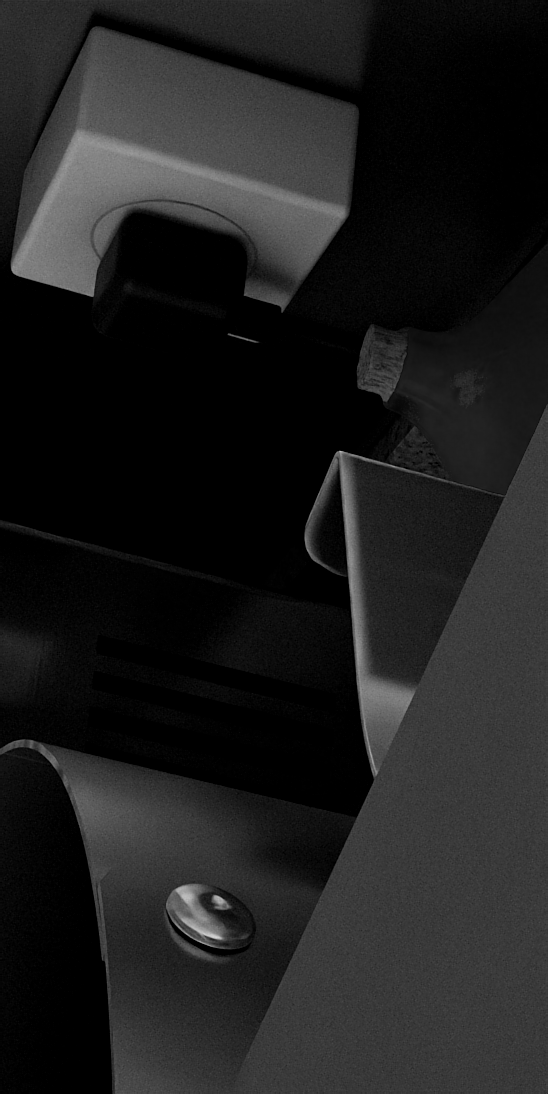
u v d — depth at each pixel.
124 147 0.759
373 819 0.064
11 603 0.940
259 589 0.974
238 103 0.775
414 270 0.873
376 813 0.064
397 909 0.053
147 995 0.213
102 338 0.936
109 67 0.765
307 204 0.774
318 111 0.784
